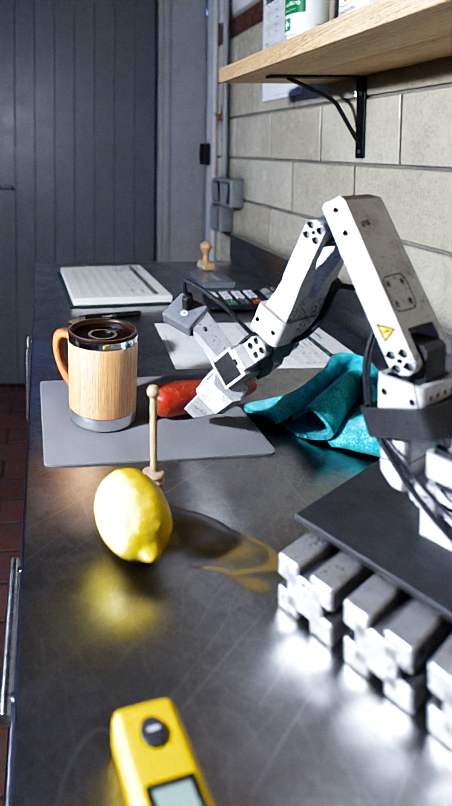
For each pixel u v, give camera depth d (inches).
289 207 48.58
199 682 13.14
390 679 12.80
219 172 67.91
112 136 104.63
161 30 104.95
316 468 21.72
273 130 51.84
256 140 56.05
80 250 106.35
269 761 11.57
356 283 16.84
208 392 22.12
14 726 12.21
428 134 30.90
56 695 12.83
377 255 16.67
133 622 14.72
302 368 31.55
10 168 105.58
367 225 17.06
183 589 15.80
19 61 104.09
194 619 14.82
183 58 105.59
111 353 23.92
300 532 18.13
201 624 14.67
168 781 10.45
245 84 58.90
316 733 12.11
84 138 104.80
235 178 61.91
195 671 13.40
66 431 24.47
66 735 12.01
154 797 10.20
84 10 103.09
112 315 41.11
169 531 16.50
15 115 104.85
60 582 16.05
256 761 11.57
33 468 21.77
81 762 11.52
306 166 45.37
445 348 16.12
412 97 32.22
